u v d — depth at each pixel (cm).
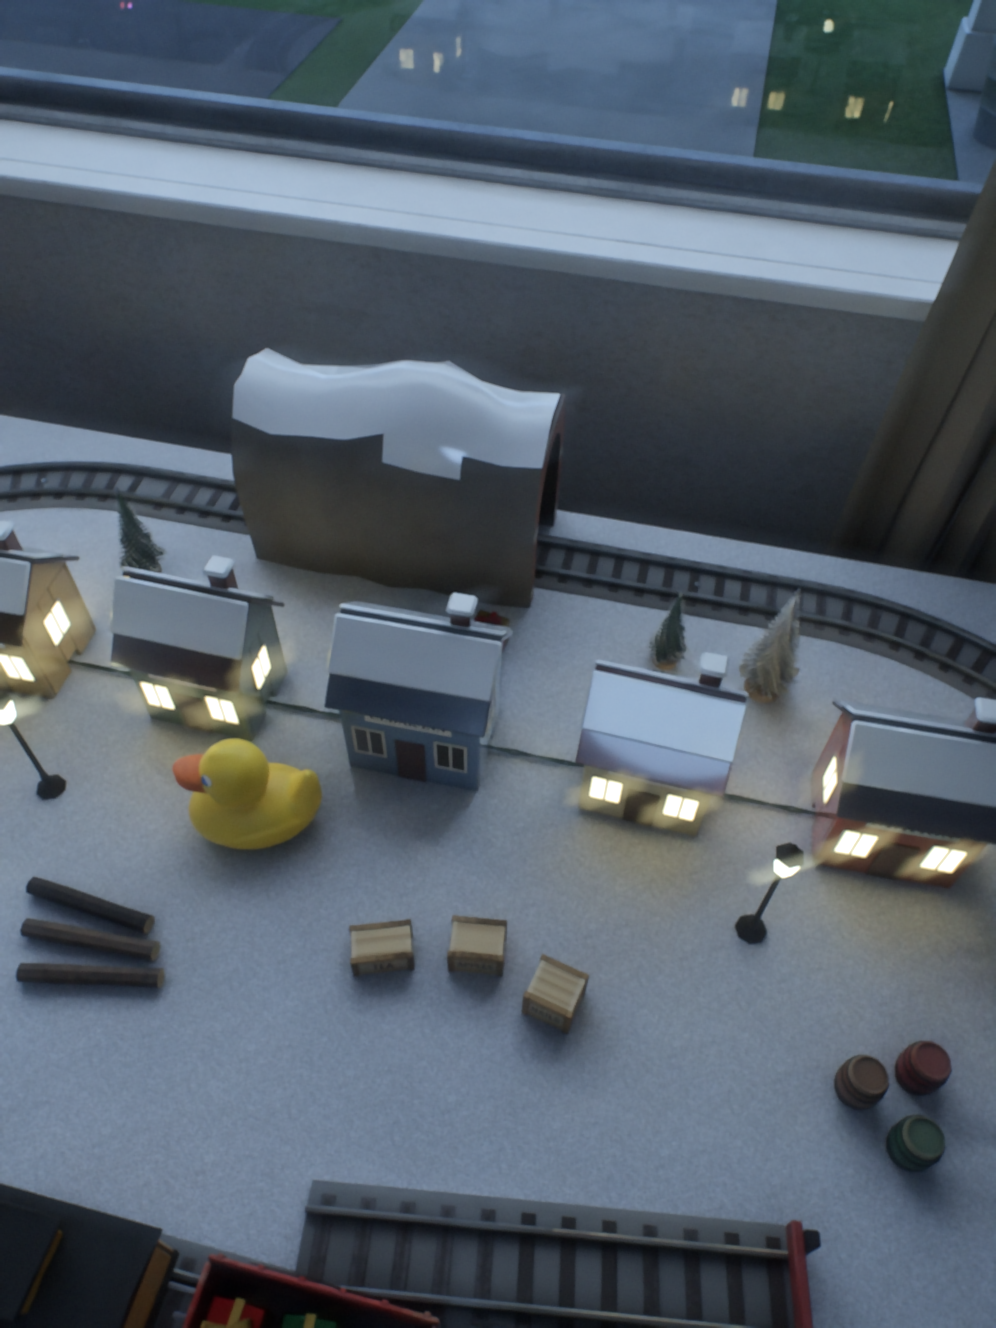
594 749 64.6
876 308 87.6
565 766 73.2
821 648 81.0
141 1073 58.8
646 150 97.2
